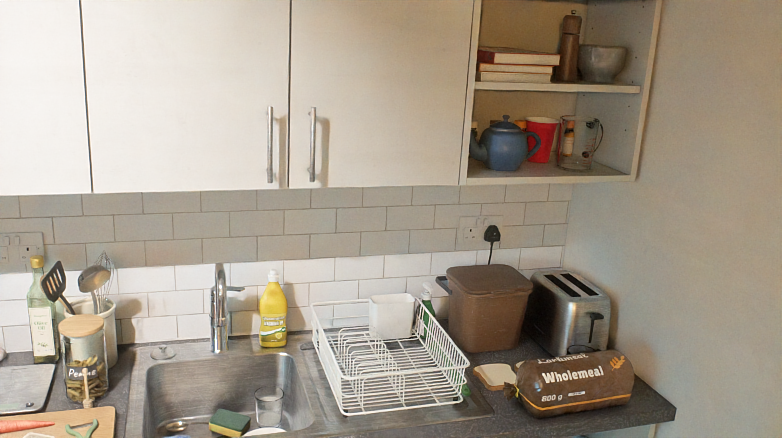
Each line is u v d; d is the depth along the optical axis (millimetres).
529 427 1630
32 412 1576
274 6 1459
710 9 1584
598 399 1689
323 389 1754
